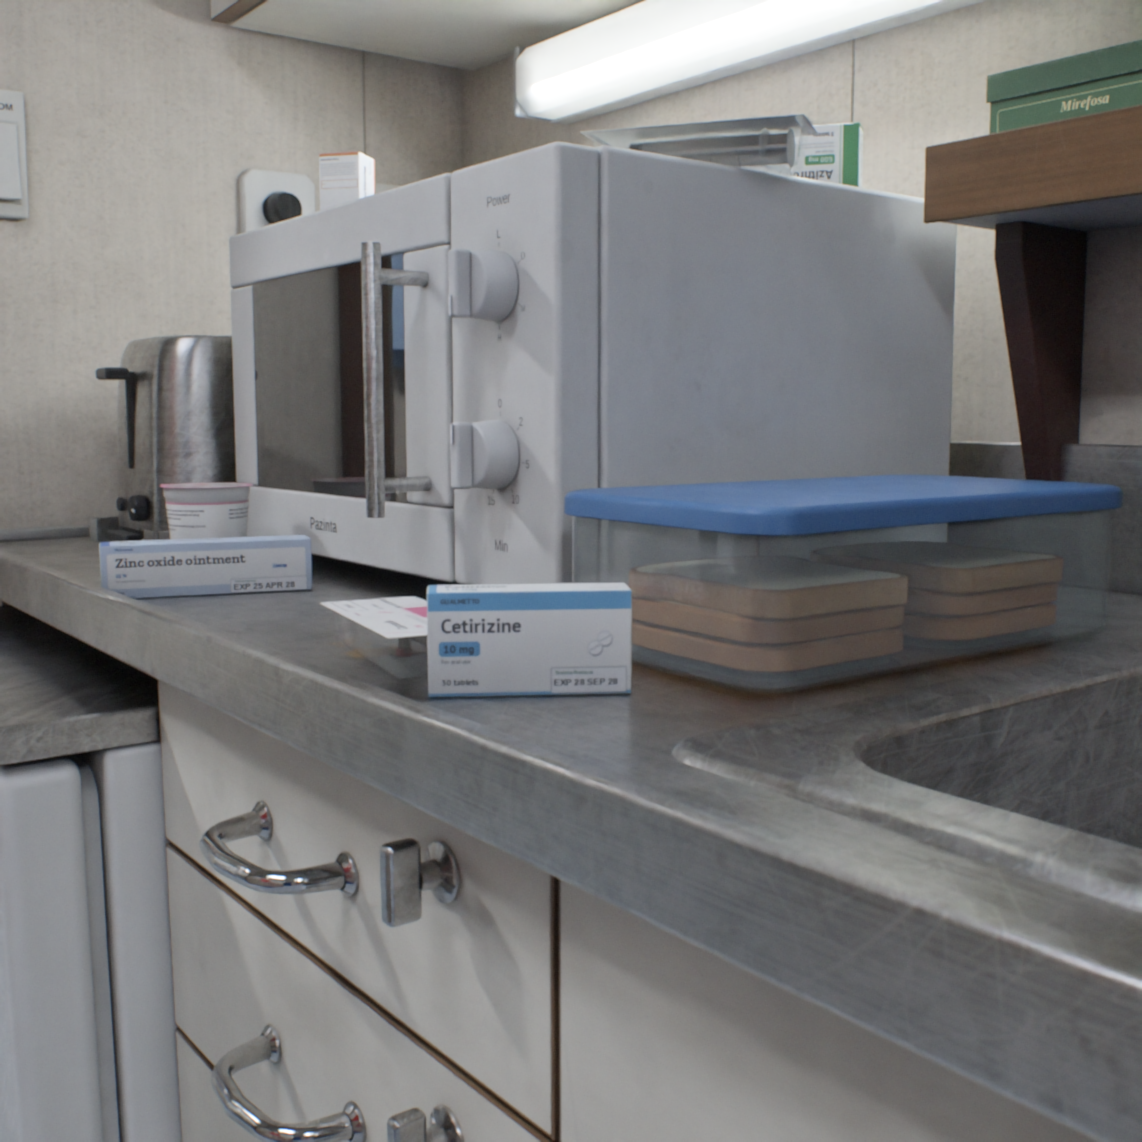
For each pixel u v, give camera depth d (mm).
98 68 1230
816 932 308
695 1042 391
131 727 773
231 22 1271
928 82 961
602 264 697
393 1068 560
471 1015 501
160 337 1094
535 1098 468
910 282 856
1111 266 854
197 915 753
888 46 988
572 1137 450
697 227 734
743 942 330
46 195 1213
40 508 1240
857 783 405
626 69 1140
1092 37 851
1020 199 763
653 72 1122
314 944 618
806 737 462
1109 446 842
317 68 1369
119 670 887
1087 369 875
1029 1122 295
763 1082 368
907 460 872
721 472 765
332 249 885
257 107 1332
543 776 398
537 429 703
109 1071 798
